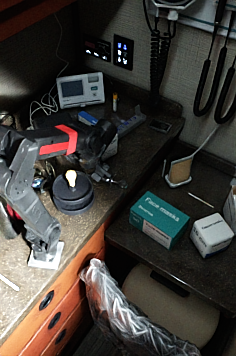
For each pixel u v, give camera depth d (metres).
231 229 1.174
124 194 1.120
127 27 1.236
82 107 1.384
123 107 1.387
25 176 0.630
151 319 1.215
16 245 0.971
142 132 1.290
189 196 1.315
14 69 1.195
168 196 1.313
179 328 1.196
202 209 1.275
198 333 1.187
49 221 0.825
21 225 1.015
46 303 0.990
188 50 1.156
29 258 0.945
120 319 0.927
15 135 0.631
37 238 0.897
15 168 0.610
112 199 1.082
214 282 1.090
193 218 1.249
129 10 1.187
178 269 1.117
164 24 1.145
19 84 1.248
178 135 1.436
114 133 0.906
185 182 1.340
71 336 1.382
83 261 1.100
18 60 1.192
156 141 1.259
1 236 0.989
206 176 1.383
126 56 1.311
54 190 1.034
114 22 1.255
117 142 1.168
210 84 1.192
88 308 1.415
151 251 1.159
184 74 1.226
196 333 1.187
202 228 1.098
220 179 1.373
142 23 1.191
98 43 1.354
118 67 1.384
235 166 1.345
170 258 1.143
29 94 1.317
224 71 1.130
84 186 1.046
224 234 1.083
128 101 1.414
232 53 1.076
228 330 1.693
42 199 1.078
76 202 0.999
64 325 1.234
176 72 1.240
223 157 1.372
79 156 0.937
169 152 1.469
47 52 1.299
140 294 1.274
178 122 1.330
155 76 1.131
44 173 1.150
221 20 1.010
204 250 1.108
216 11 0.910
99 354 1.615
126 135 1.278
